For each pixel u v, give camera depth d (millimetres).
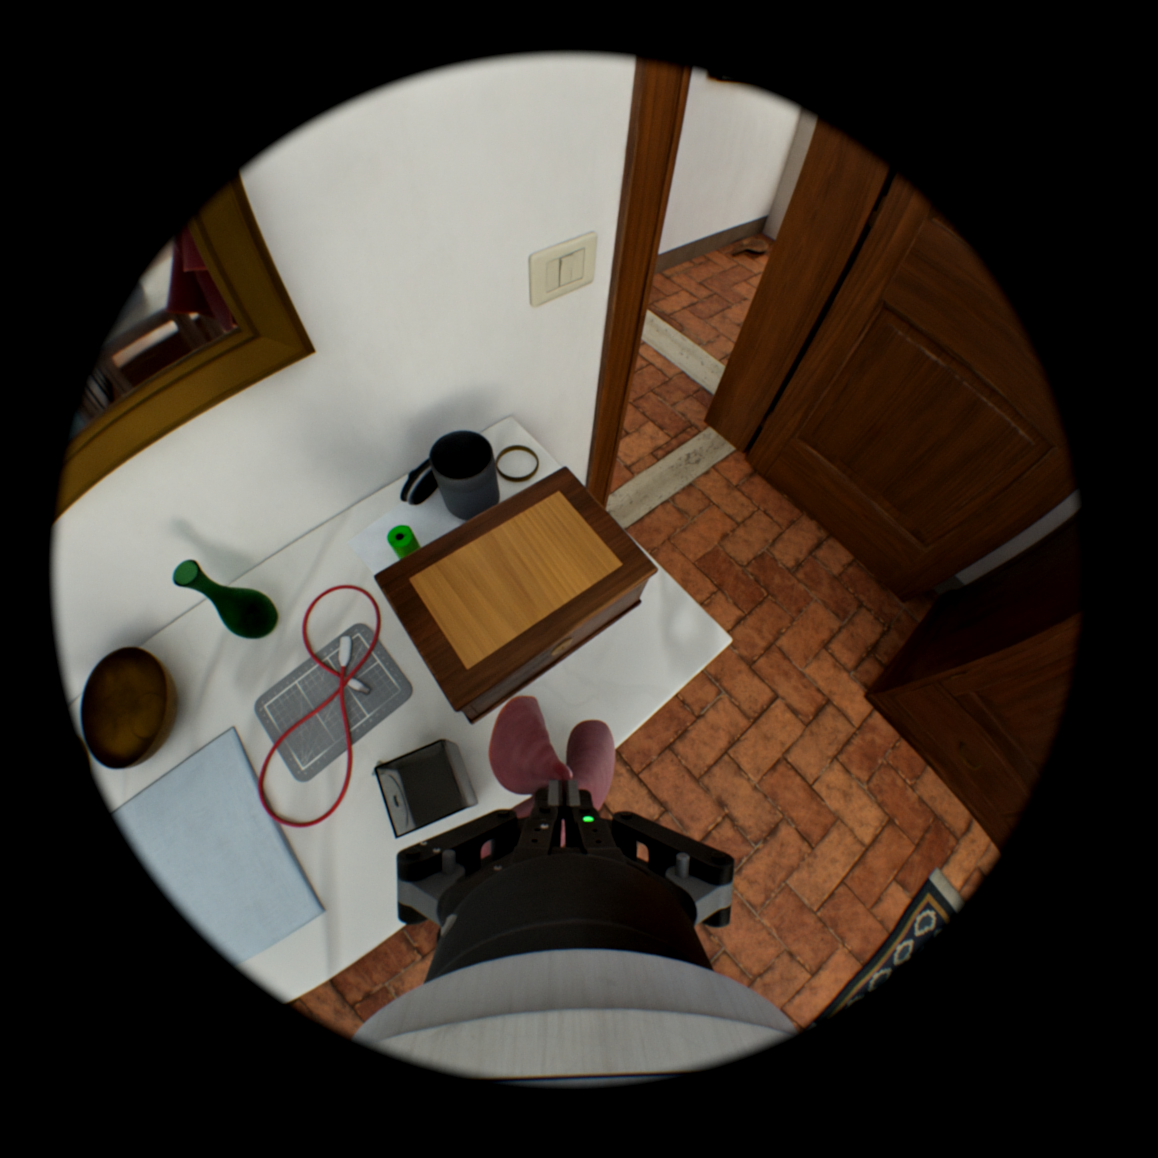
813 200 1119
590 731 416
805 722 1469
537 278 588
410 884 147
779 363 1552
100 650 525
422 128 363
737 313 2416
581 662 592
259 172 303
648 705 571
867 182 968
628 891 102
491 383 695
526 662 471
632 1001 56
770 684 1523
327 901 458
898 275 1053
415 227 441
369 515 677
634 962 64
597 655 597
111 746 485
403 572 508
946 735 1290
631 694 576
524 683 565
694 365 2199
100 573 458
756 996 65
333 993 1068
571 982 59
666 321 2346
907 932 1165
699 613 629
